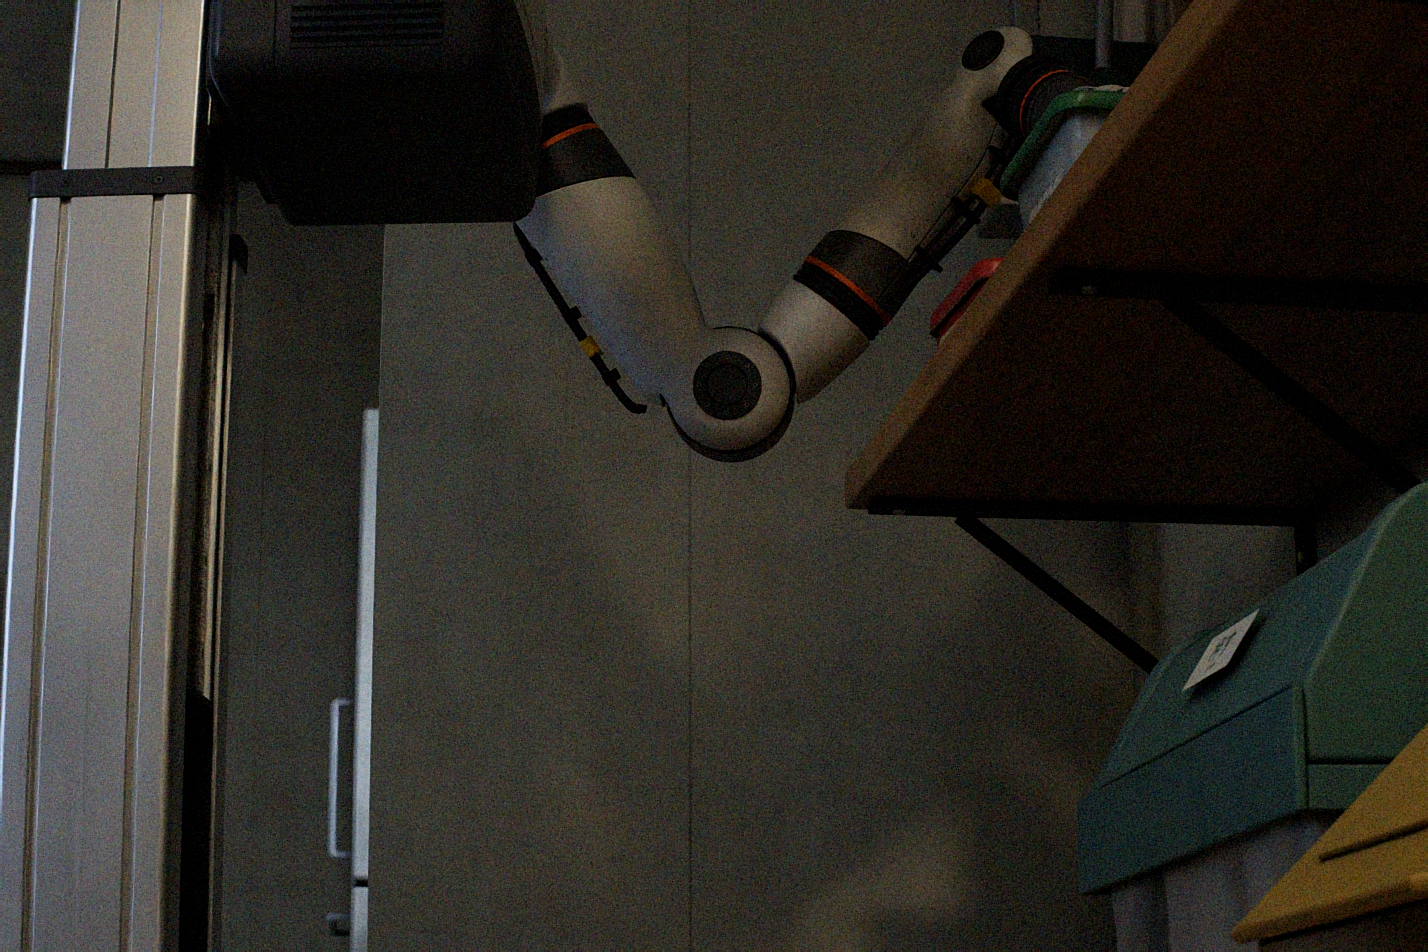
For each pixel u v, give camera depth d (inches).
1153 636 92.91
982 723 94.01
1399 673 39.99
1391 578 40.34
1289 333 60.55
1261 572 81.82
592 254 75.09
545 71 76.68
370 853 89.88
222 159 68.19
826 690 93.49
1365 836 32.37
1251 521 77.66
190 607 65.57
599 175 75.39
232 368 68.09
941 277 97.79
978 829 93.07
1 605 214.08
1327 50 44.76
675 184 97.17
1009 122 74.89
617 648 92.79
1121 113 49.62
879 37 99.75
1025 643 94.93
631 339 75.01
